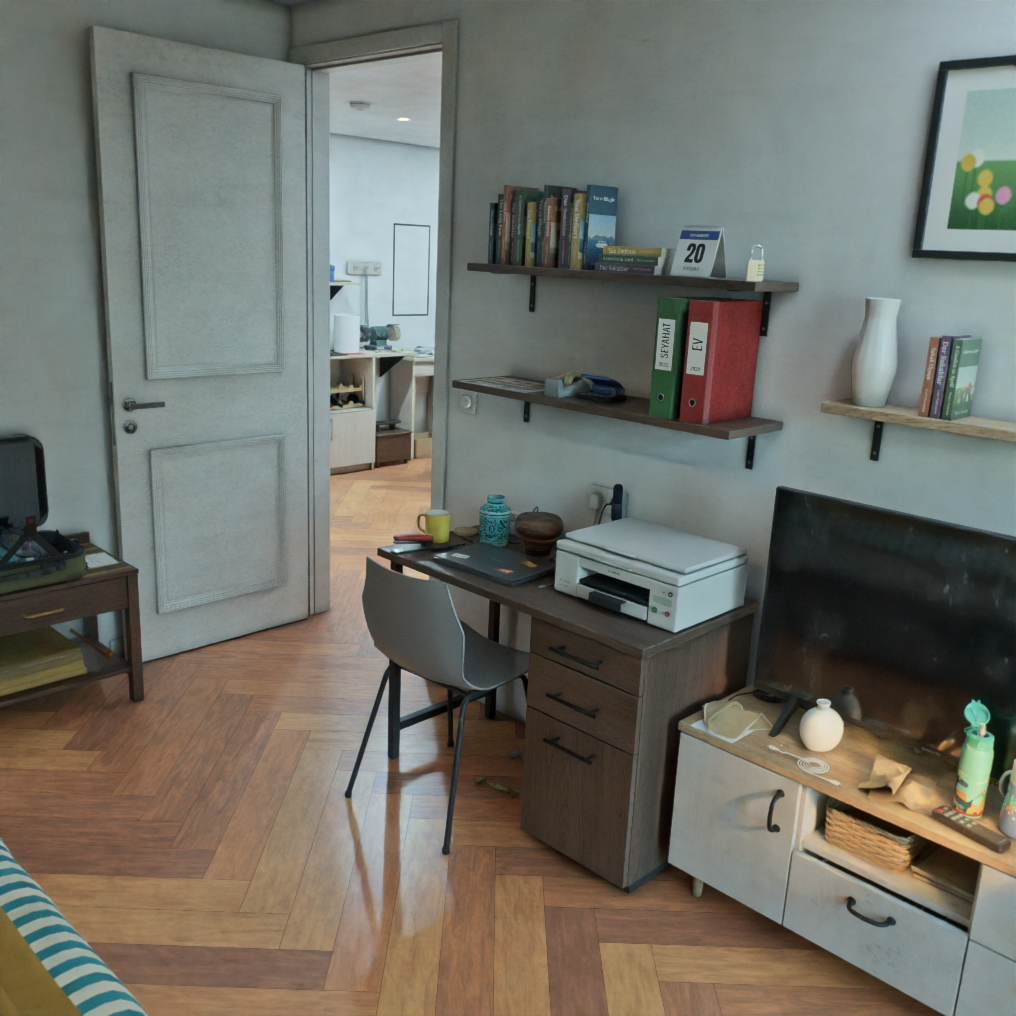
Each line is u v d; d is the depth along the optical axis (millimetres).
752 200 2696
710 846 2583
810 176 2570
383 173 7585
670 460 3018
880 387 2410
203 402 3963
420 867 2791
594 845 2700
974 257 2295
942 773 2390
